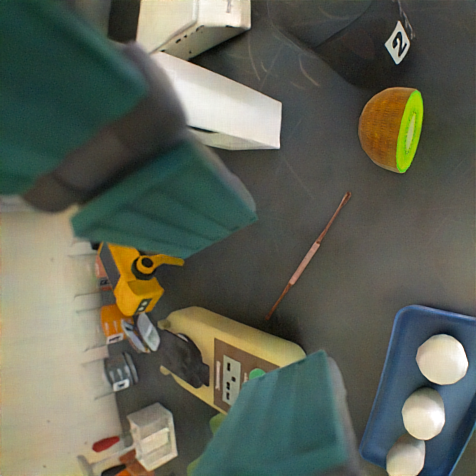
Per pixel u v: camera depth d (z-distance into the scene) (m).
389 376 0.206
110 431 0.589
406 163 0.177
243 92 0.217
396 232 0.203
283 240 0.271
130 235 0.051
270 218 0.278
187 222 0.060
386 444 0.209
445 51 0.160
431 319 0.186
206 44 0.292
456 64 0.157
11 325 0.437
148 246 0.061
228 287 0.323
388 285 0.210
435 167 0.179
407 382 0.198
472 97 0.154
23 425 0.441
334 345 0.243
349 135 0.219
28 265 0.459
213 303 0.341
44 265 0.482
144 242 0.058
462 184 0.168
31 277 0.464
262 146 0.271
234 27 0.258
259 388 0.068
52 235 0.490
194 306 0.349
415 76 0.178
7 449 0.410
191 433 0.407
